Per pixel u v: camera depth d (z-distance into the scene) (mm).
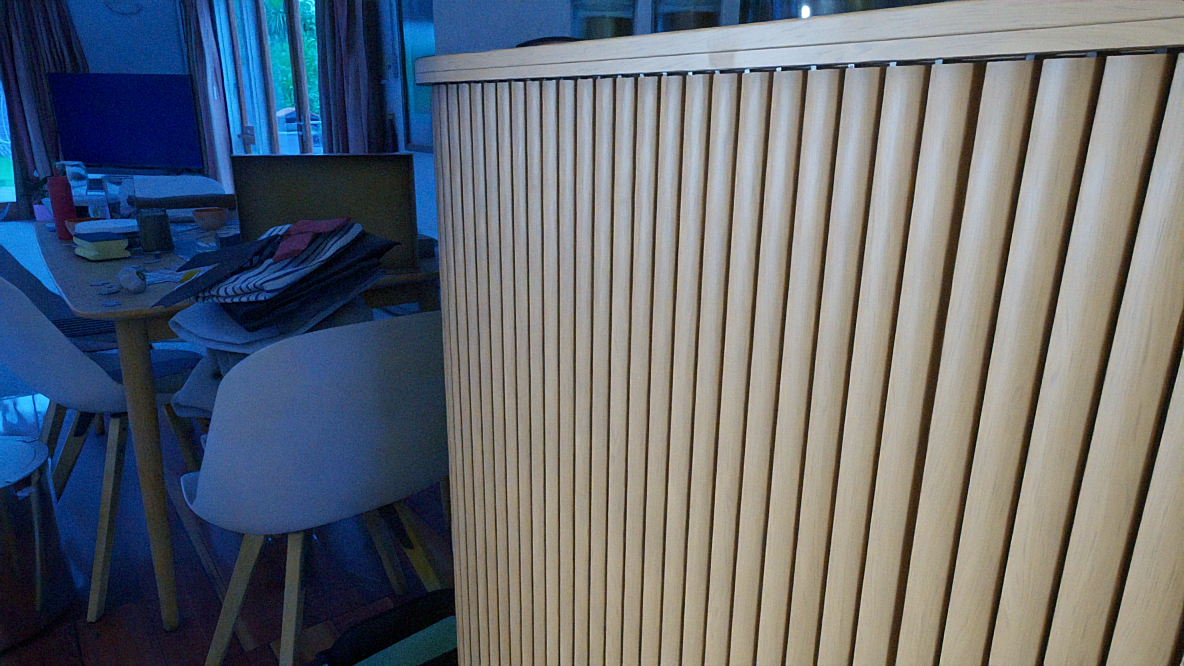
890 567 395
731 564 490
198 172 7398
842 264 386
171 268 1770
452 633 1254
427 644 1234
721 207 445
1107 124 286
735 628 498
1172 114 270
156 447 1571
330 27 4199
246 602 1769
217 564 1914
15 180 7190
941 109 333
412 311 2606
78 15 7281
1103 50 280
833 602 428
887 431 382
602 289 549
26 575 1619
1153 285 283
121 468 1775
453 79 642
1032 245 313
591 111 526
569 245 573
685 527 522
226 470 1084
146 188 3187
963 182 337
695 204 461
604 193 529
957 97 327
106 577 1729
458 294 734
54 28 7088
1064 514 322
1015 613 346
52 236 2179
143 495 1585
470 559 817
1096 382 305
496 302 677
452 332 763
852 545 411
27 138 7134
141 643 1634
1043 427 322
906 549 390
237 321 1187
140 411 1535
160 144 7110
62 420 2183
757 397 448
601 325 558
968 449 351
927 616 382
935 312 352
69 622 1699
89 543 2002
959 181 335
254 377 1017
